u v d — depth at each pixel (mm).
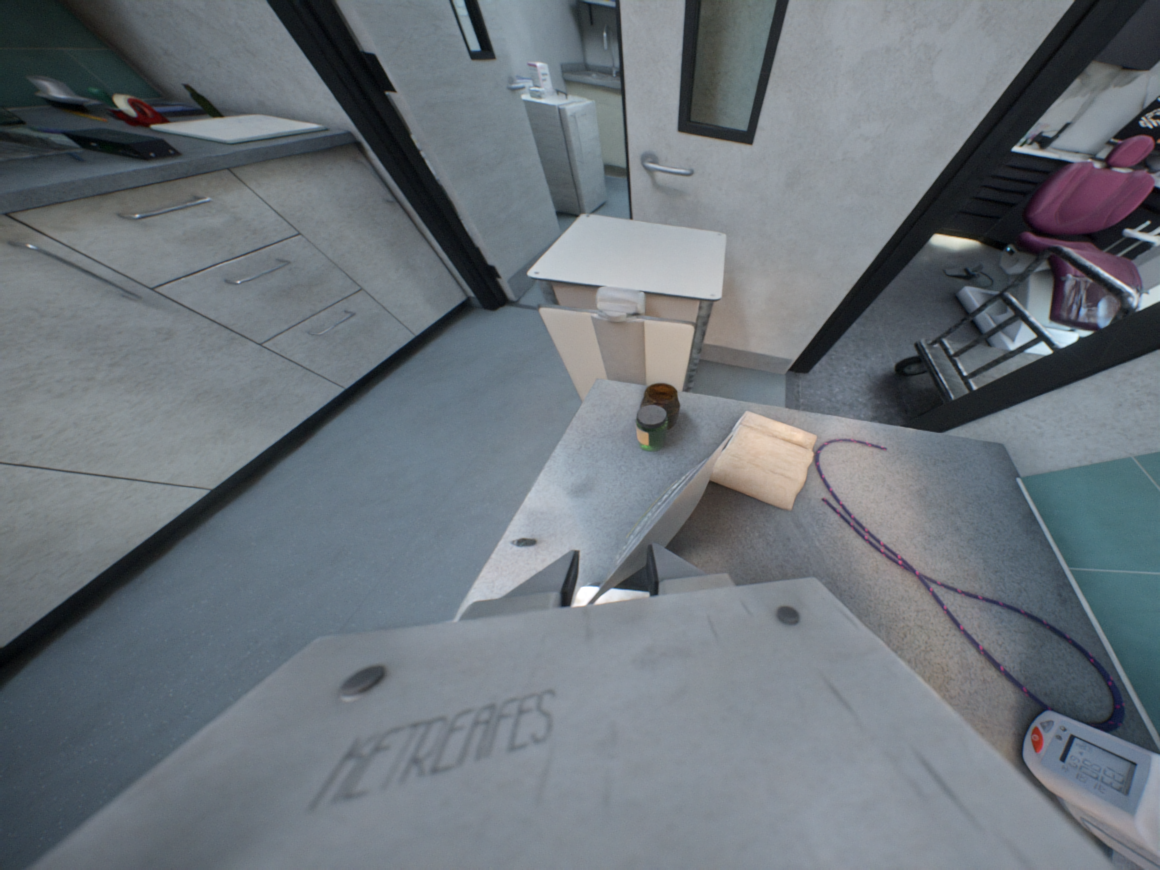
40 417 666
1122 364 354
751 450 355
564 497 331
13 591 690
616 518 324
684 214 999
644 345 747
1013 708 262
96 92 804
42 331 644
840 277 1112
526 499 325
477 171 1370
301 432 1186
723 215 981
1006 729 253
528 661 67
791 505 325
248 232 877
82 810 630
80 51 866
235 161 809
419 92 1061
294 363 1055
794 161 821
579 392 1013
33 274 621
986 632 296
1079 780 211
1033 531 371
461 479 1150
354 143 1064
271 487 1057
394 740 51
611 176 3568
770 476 336
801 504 358
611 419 403
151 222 729
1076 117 2910
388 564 956
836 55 643
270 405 1025
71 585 758
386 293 1281
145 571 879
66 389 685
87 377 705
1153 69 2595
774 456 355
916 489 389
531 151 1681
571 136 2185
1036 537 366
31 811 623
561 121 2118
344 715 55
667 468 367
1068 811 224
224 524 973
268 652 805
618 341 721
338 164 1024
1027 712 261
